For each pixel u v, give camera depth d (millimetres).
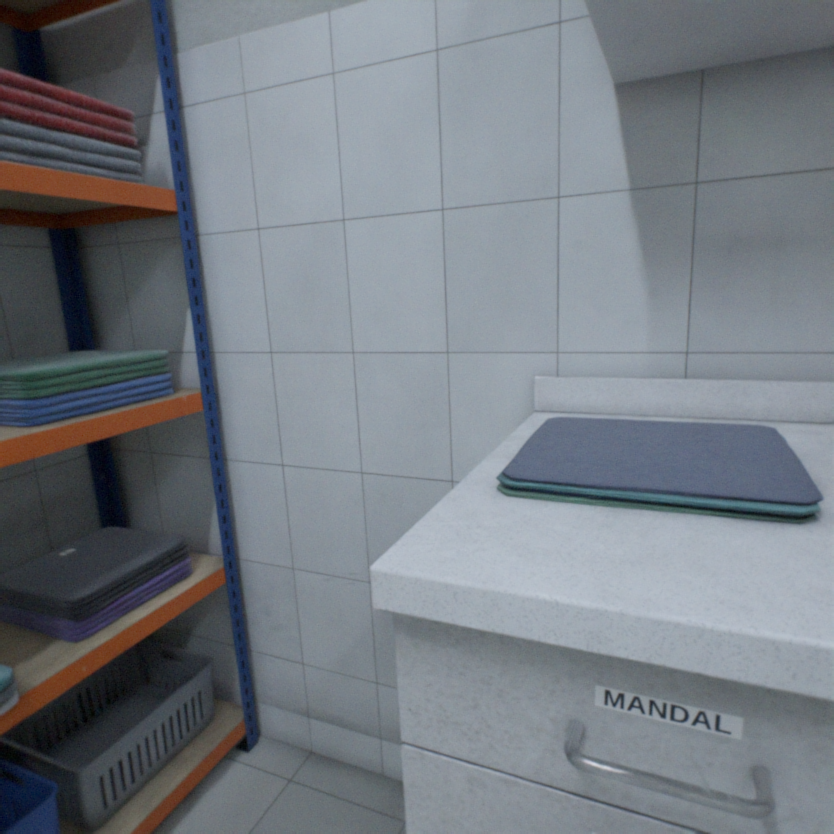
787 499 520
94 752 1353
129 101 1238
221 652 1511
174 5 1151
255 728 1482
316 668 1386
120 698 1497
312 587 1334
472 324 1042
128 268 1345
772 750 406
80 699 1474
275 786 1360
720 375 899
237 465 1344
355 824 1253
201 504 1420
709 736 422
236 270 1223
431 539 520
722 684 410
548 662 462
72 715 1456
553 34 888
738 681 376
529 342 1007
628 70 811
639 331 932
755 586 416
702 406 901
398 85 1000
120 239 1335
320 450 1239
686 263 884
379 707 1333
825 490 589
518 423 1048
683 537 499
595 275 940
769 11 647
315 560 1313
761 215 832
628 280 922
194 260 1221
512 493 611
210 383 1280
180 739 1340
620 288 929
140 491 1499
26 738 1353
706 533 505
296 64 1067
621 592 417
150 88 1209
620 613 397
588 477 602
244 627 1455
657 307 914
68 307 1389
